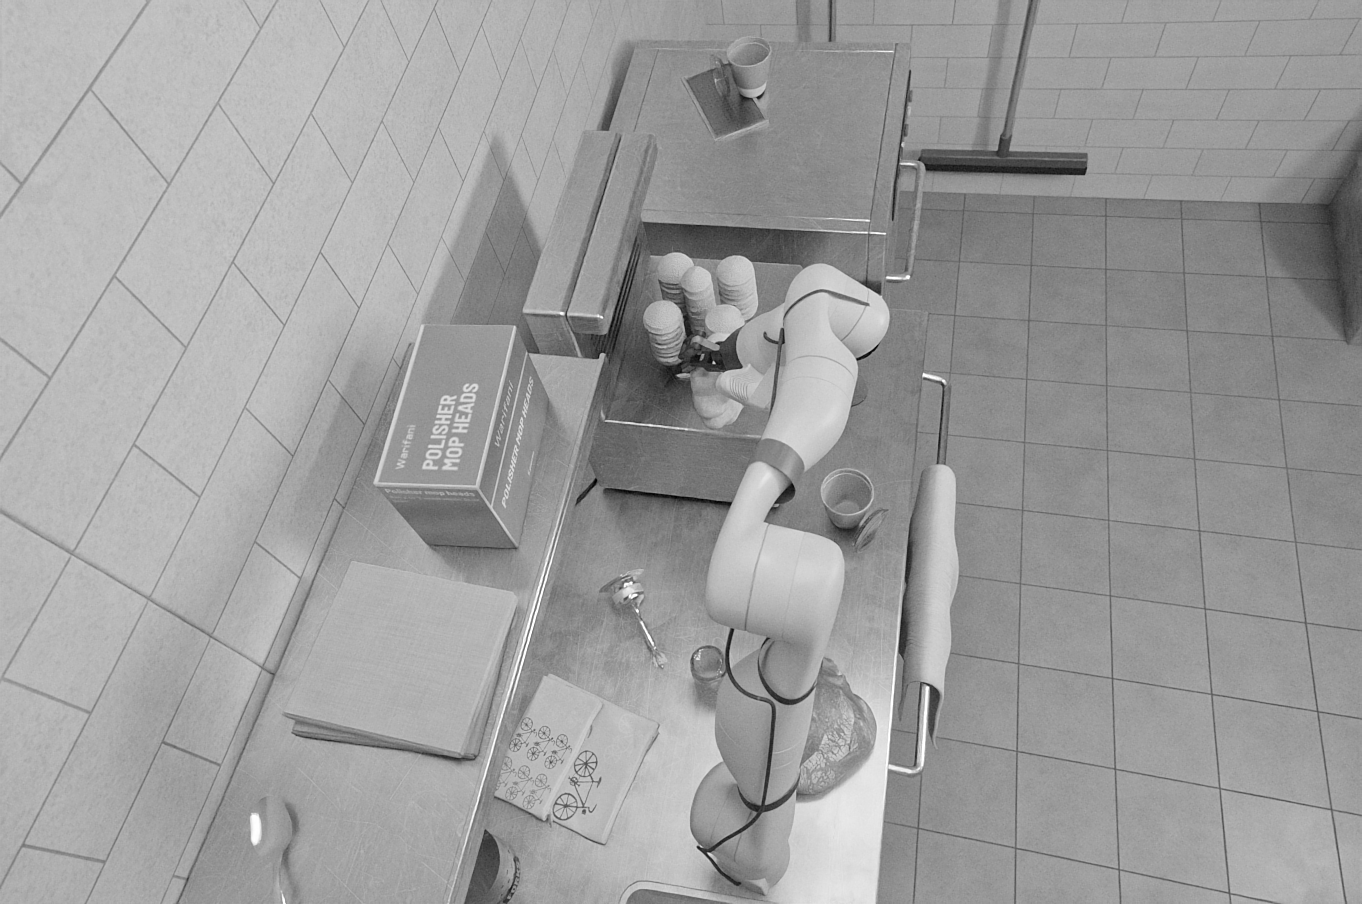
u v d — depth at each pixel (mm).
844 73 1888
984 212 3027
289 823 984
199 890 974
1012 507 2529
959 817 2183
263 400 1011
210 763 996
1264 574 2361
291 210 1025
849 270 1775
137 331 843
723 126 1860
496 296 1540
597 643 1547
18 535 755
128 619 868
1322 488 2448
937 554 1604
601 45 1905
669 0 2342
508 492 1072
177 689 937
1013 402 2681
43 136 742
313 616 1104
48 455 772
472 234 1437
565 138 1765
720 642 1520
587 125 1871
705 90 1916
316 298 1081
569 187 1359
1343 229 2738
